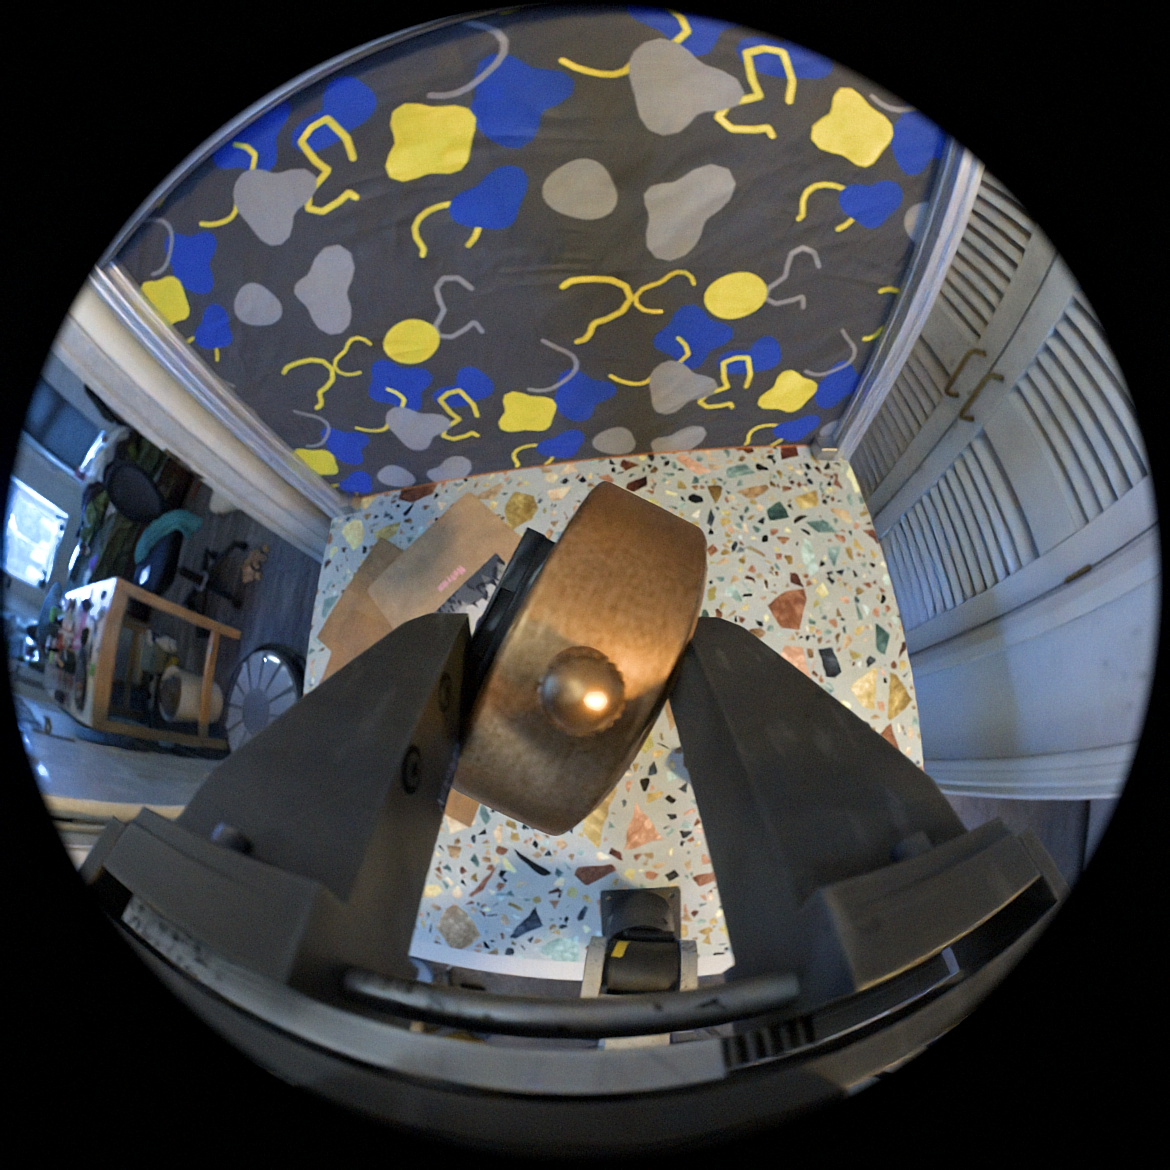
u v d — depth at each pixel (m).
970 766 0.431
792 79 0.106
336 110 0.118
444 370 0.403
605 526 0.093
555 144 0.187
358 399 0.422
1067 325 0.175
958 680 0.511
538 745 0.080
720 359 0.402
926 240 0.199
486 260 0.285
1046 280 0.171
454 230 0.252
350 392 0.409
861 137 0.135
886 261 0.245
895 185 0.166
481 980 0.938
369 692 0.067
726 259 0.284
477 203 0.231
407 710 0.064
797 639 0.445
